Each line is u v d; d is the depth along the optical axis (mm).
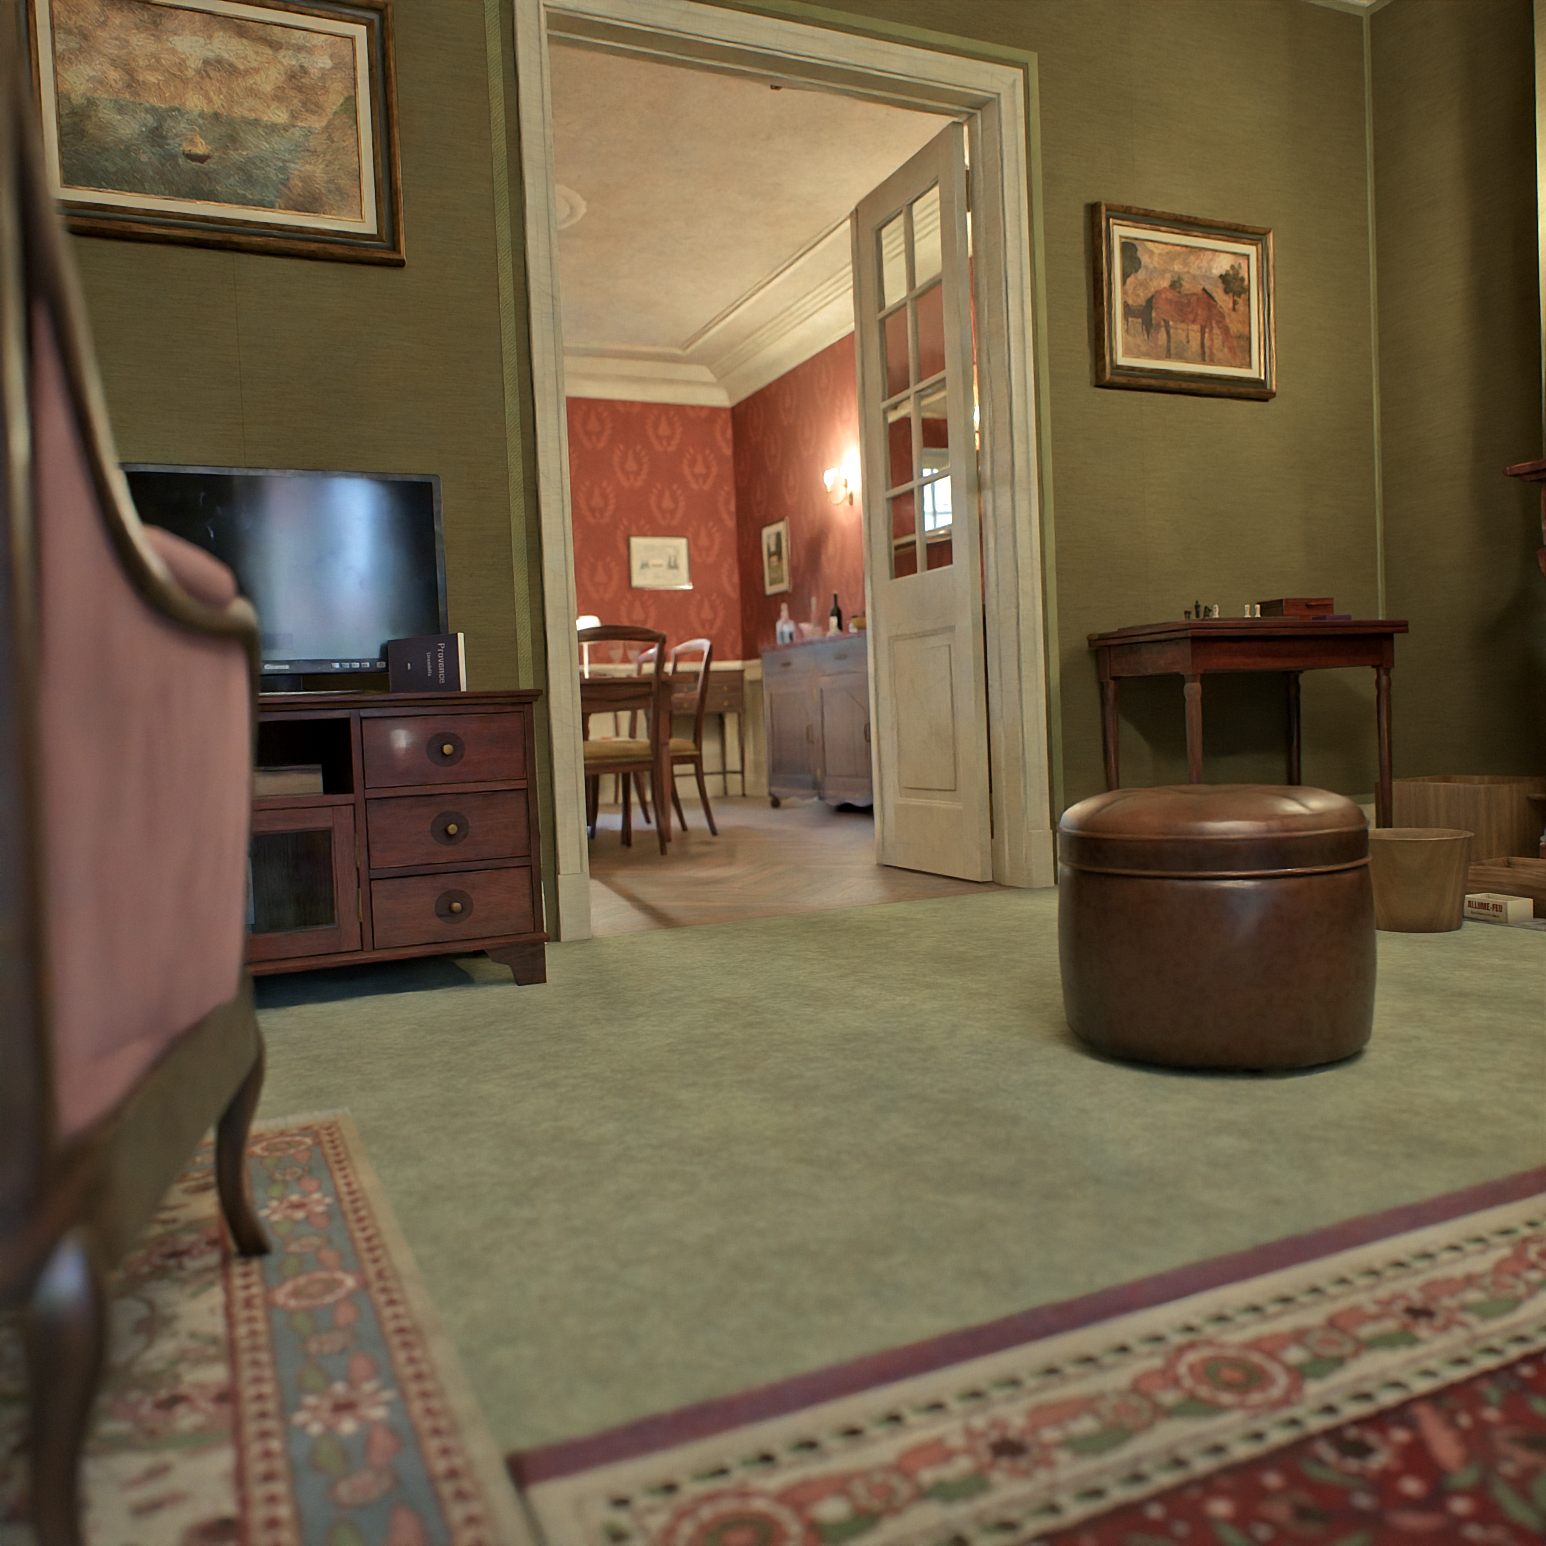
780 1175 1485
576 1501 860
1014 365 3738
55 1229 708
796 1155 1551
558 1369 1057
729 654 9399
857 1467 887
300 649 2713
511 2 3123
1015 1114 1671
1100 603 3891
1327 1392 956
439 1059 2087
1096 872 1879
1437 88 4091
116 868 824
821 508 8146
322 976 2868
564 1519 840
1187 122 4004
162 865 908
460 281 3082
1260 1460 875
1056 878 3839
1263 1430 910
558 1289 1209
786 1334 1100
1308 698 4254
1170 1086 1764
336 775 2801
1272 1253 1218
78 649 759
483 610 3117
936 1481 867
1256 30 4116
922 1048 2022
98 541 787
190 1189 1505
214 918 1043
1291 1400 948
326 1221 1386
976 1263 1225
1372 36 4297
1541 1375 967
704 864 4810
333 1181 1510
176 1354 1097
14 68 680
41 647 722
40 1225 702
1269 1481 851
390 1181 1523
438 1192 1479
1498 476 3975
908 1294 1166
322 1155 1607
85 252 2752
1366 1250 1198
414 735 2564
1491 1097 1655
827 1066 1942
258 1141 1675
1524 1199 1301
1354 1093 1697
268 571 2684
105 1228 742
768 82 3561
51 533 730
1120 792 2022
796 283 7340
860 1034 2129
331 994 2660
